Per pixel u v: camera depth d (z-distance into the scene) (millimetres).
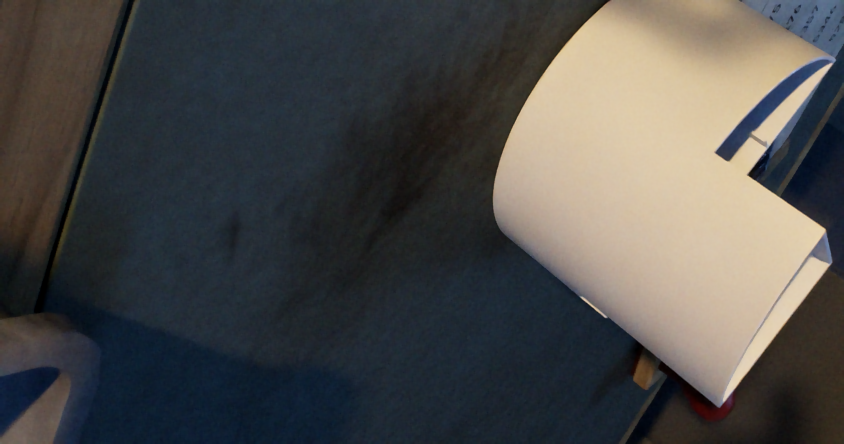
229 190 272
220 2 231
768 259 322
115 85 221
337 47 272
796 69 356
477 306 448
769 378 1403
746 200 329
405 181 339
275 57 256
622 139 350
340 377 386
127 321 270
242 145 266
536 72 365
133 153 237
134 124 232
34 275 235
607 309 378
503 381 533
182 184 256
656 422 1509
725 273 329
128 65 221
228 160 265
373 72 291
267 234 297
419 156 337
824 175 1752
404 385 437
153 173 246
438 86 321
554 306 526
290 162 286
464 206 383
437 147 343
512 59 347
